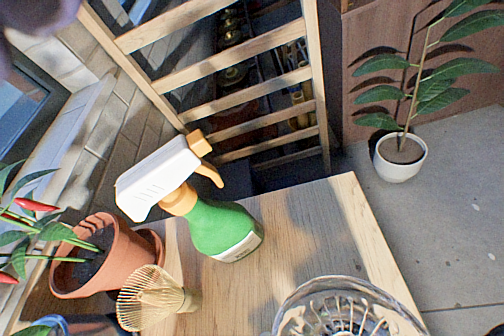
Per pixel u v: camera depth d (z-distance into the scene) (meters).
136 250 0.329
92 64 0.585
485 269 0.843
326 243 0.301
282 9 2.776
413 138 1.047
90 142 0.514
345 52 0.826
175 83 0.746
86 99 0.549
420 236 0.972
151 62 0.877
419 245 0.955
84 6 0.553
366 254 0.277
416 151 1.006
